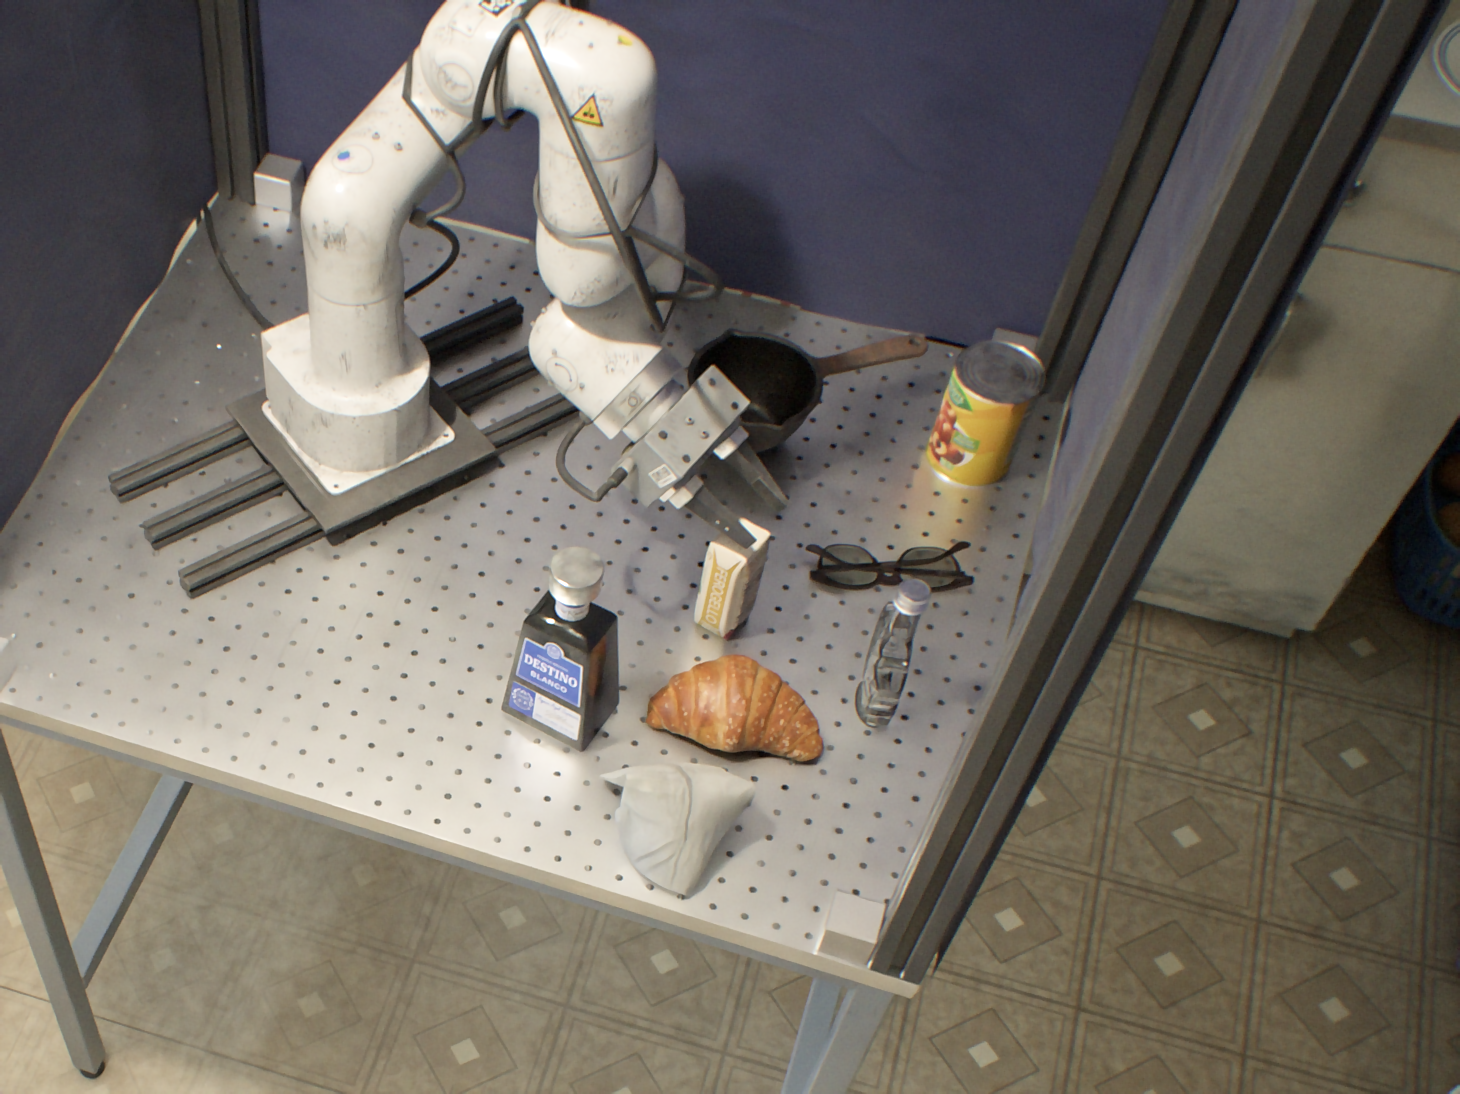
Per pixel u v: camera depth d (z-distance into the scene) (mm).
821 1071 1539
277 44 1716
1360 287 2017
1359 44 711
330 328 1487
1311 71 717
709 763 1465
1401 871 2347
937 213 1611
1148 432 894
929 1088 2191
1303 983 2262
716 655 1523
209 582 1557
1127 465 904
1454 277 1972
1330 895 2329
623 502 1614
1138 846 2369
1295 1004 2247
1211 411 861
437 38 1220
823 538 1590
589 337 1369
